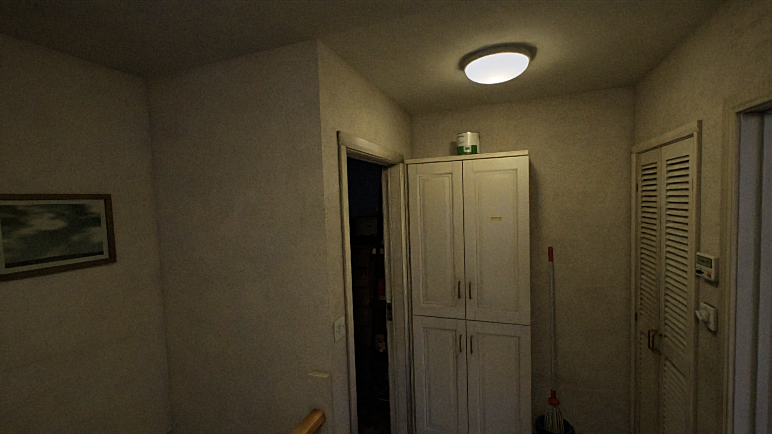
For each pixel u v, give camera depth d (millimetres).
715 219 1222
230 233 1512
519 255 2034
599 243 2121
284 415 1470
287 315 1428
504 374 2116
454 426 2261
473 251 2131
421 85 1873
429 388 2304
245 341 1523
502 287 2086
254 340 1503
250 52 1392
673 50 1515
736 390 1126
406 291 2283
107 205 1457
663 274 1650
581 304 2180
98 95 1449
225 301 1550
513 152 2008
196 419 1672
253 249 1471
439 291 2231
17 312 1203
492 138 2308
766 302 1075
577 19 1222
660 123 1657
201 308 1609
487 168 2067
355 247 3957
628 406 2123
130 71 1540
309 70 1312
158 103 1621
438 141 2443
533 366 2311
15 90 1206
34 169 1251
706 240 1280
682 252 1483
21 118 1220
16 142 1207
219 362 1589
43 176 1275
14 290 1197
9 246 1180
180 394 1702
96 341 1430
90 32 1191
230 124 1471
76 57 1377
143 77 1616
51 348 1290
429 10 1129
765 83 948
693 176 1332
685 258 1468
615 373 2137
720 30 1177
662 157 1643
